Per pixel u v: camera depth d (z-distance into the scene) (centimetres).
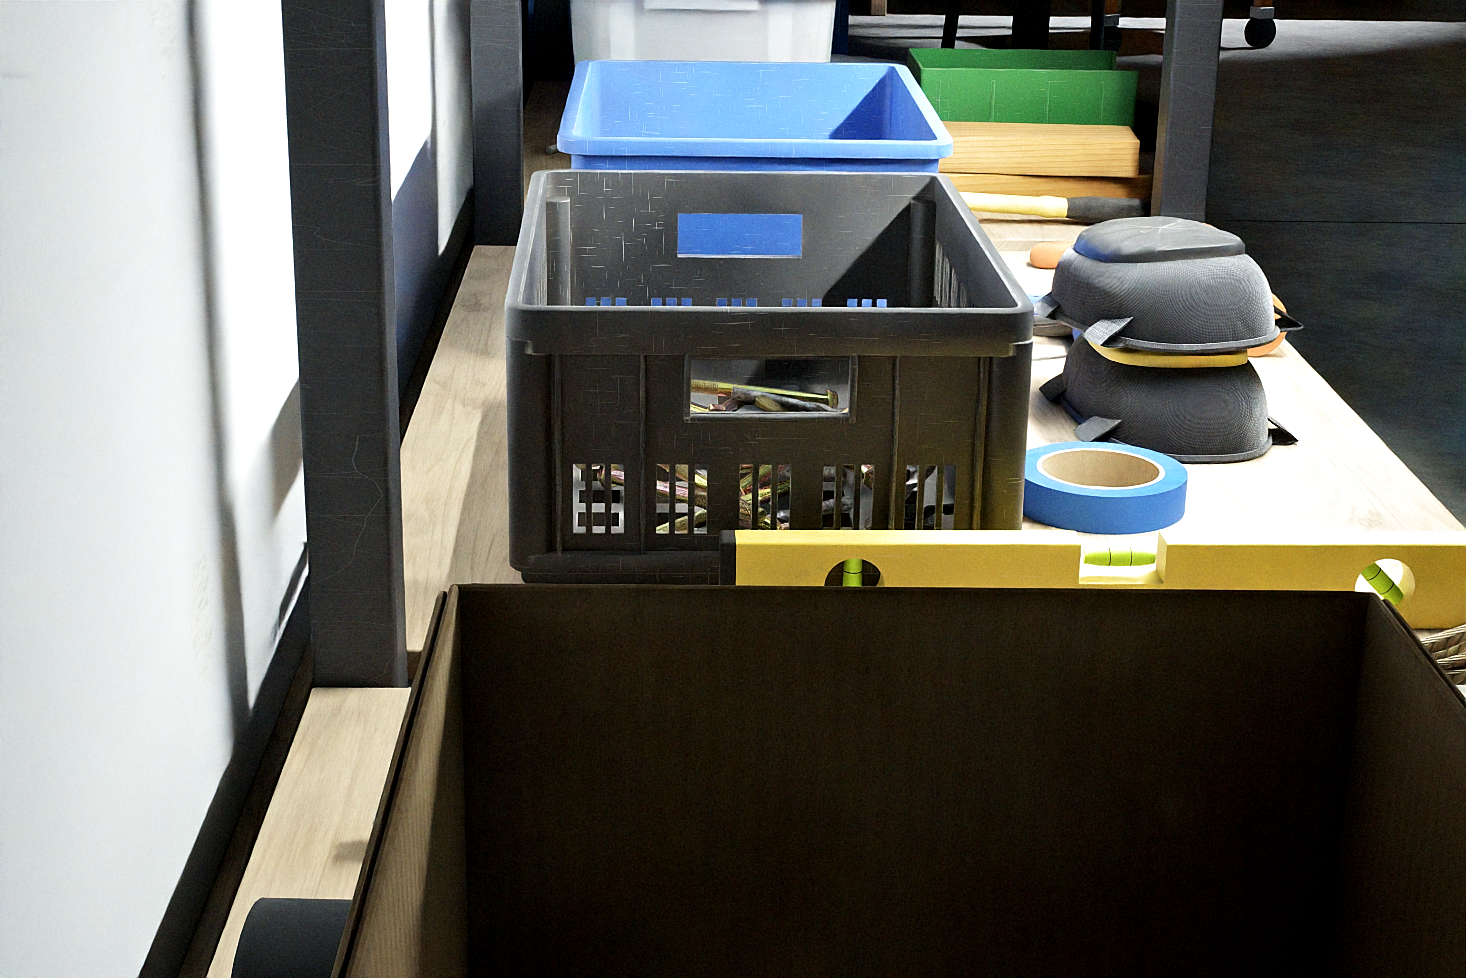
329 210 111.1
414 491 148.5
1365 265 308.8
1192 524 145.0
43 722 82.6
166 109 101.9
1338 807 70.6
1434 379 256.7
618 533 131.7
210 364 112.1
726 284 166.4
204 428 110.7
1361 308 286.6
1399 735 65.2
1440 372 259.4
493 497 147.7
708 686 68.8
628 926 71.6
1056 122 244.1
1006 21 540.3
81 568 87.7
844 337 127.6
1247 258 159.4
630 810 70.2
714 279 166.2
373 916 49.5
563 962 72.0
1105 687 69.0
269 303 128.4
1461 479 223.4
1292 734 69.7
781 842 70.7
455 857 67.0
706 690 68.9
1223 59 487.6
